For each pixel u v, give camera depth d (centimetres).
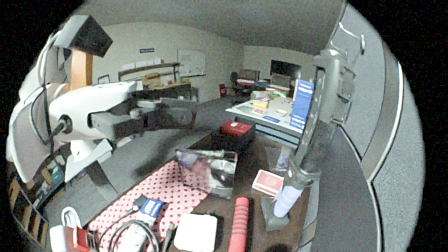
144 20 128.0
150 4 73.8
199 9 129.7
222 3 106.5
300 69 387.0
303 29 137.5
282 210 23.0
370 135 9.4
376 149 7.5
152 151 195.1
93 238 20.3
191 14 149.4
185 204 32.4
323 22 66.7
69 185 125.3
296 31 164.9
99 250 19.1
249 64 514.9
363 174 10.1
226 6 117.9
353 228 8.4
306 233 23.0
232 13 148.3
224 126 50.2
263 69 493.8
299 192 19.0
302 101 49.6
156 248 23.2
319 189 28.8
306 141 15.2
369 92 8.2
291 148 54.8
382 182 5.6
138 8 72.5
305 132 15.4
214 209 32.0
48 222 60.1
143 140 224.9
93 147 54.4
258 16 144.1
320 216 20.4
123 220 26.9
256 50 448.6
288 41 263.4
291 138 63.3
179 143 212.2
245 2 95.0
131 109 9.6
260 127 71.6
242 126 50.4
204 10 135.7
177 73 296.2
